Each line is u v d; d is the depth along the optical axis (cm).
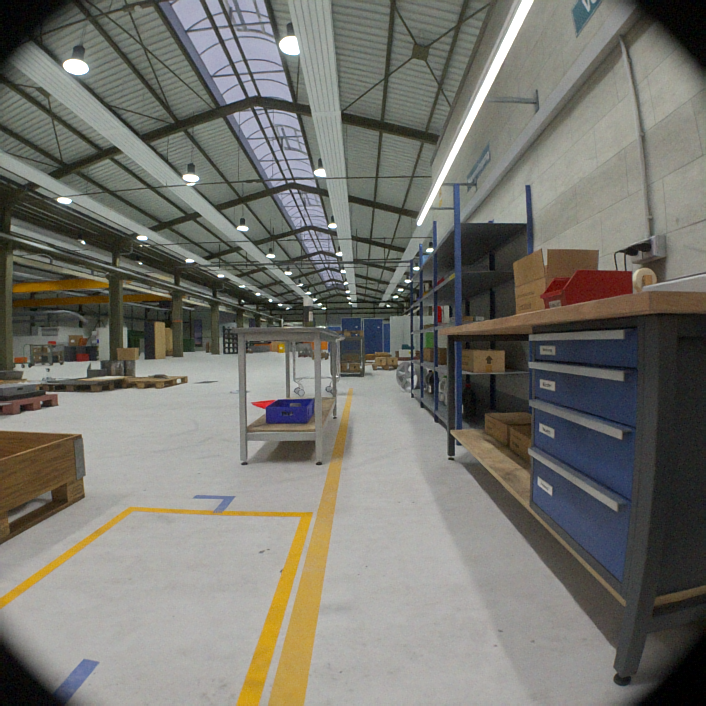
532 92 275.6
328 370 1185.2
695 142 131.4
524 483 156.8
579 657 86.1
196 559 139.0
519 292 170.6
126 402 543.1
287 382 414.8
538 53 258.2
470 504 188.0
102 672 81.2
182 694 78.1
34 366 1622.6
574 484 103.5
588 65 190.1
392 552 145.2
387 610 111.1
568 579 120.9
